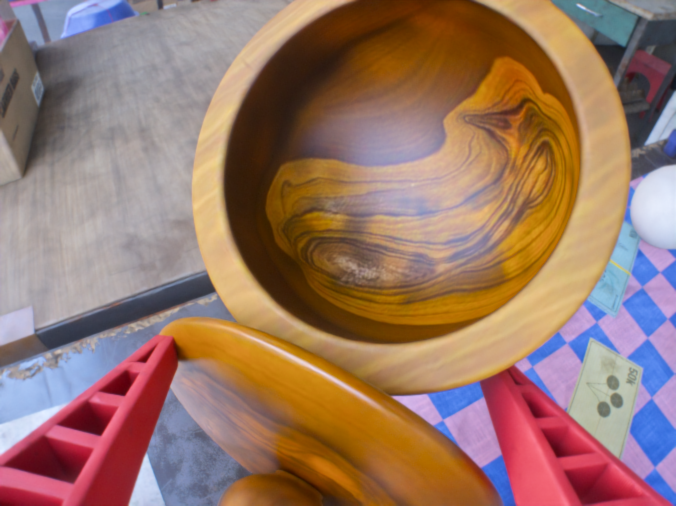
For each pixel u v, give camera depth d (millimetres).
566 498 53
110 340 309
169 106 510
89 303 328
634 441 269
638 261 387
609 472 59
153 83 549
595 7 1201
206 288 370
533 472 64
